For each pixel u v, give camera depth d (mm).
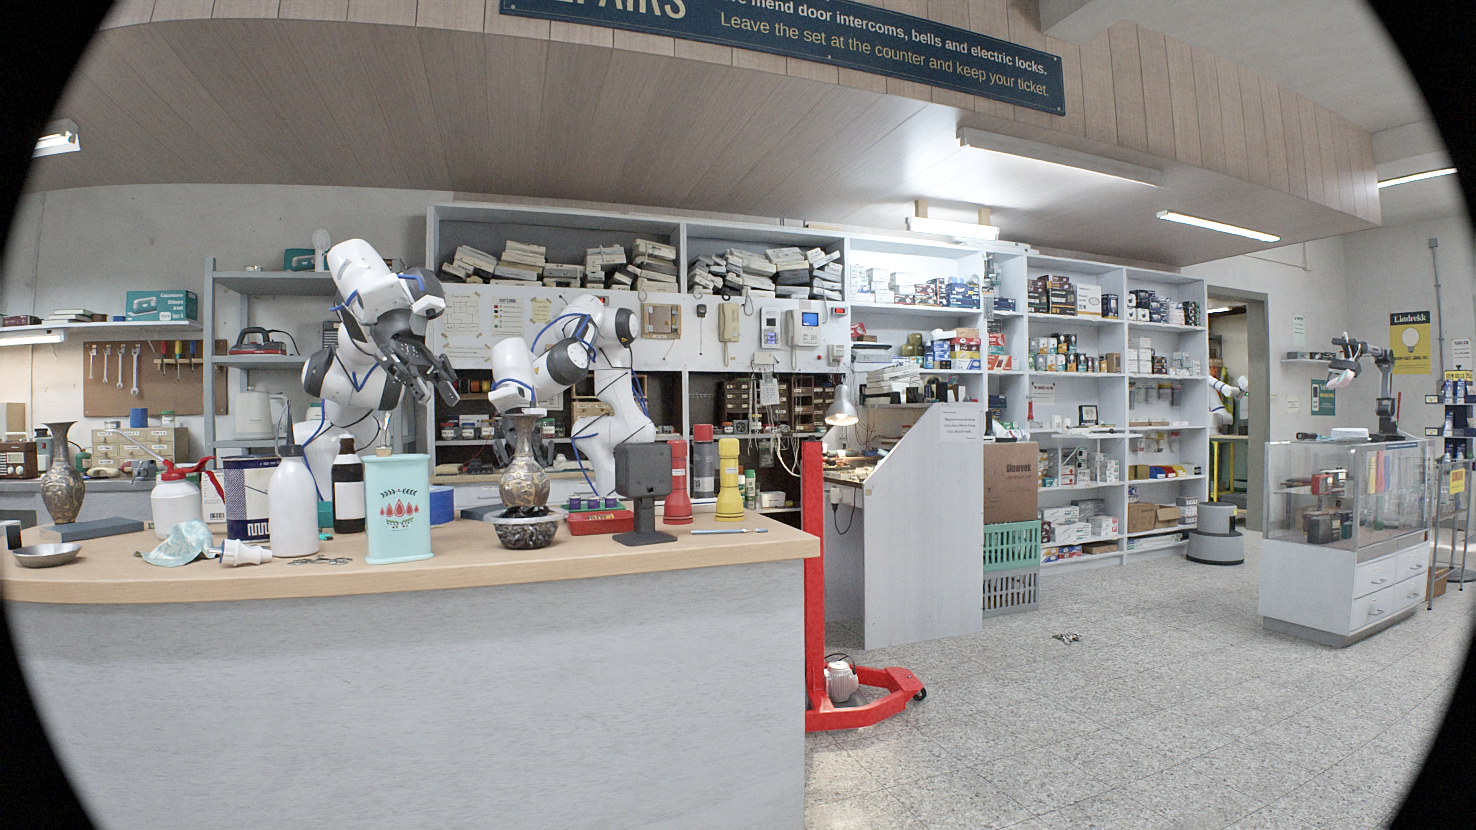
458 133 2587
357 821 949
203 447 2914
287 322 3034
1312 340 5722
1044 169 3054
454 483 2704
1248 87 3054
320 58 1927
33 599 763
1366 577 2647
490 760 1017
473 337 3097
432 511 1336
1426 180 4121
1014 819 1677
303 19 1698
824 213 3788
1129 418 4577
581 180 3193
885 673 2537
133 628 842
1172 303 4700
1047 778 1870
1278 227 3806
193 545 995
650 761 1104
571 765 1060
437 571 962
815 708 2240
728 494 1353
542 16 1905
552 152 2834
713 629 1138
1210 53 2949
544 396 1550
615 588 1080
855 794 1843
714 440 3752
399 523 987
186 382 2871
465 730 1004
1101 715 2258
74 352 2690
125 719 833
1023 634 3176
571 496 1395
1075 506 4553
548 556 1034
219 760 881
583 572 1033
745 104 2422
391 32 1828
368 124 2441
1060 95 2574
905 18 2323
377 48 1908
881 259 4093
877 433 3808
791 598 1186
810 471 2368
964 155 2909
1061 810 1700
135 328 2704
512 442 1411
